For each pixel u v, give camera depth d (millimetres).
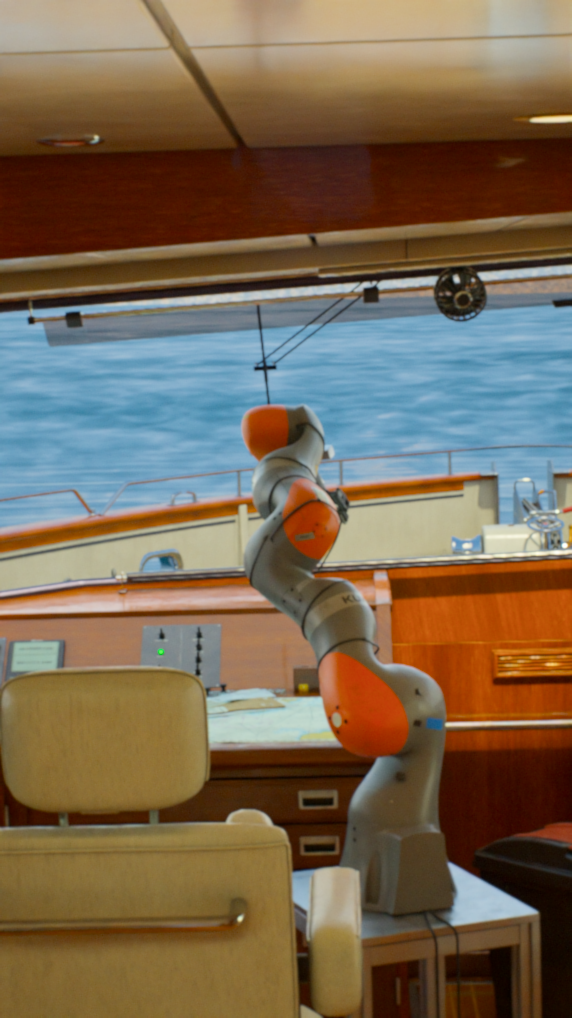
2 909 2753
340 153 2796
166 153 2803
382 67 1863
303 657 5273
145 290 4634
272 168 2800
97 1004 2792
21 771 2723
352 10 1489
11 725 2713
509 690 5669
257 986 2780
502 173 2792
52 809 2732
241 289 4633
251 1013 2792
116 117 2279
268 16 1507
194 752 2725
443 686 5673
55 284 3952
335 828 4529
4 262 3318
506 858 5268
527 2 1475
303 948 4552
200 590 5629
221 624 5358
